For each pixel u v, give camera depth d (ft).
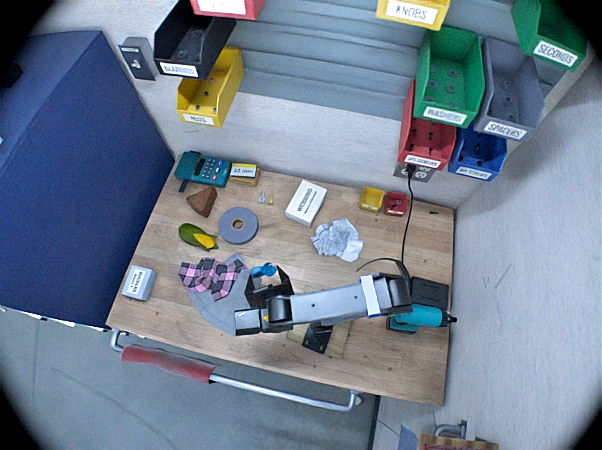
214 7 1.408
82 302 2.822
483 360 2.478
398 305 1.999
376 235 3.538
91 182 2.658
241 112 3.059
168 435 5.091
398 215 3.611
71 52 2.167
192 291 3.152
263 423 5.246
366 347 3.049
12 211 1.892
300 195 3.550
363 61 2.229
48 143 2.090
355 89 2.452
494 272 2.635
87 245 2.768
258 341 3.046
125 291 3.051
